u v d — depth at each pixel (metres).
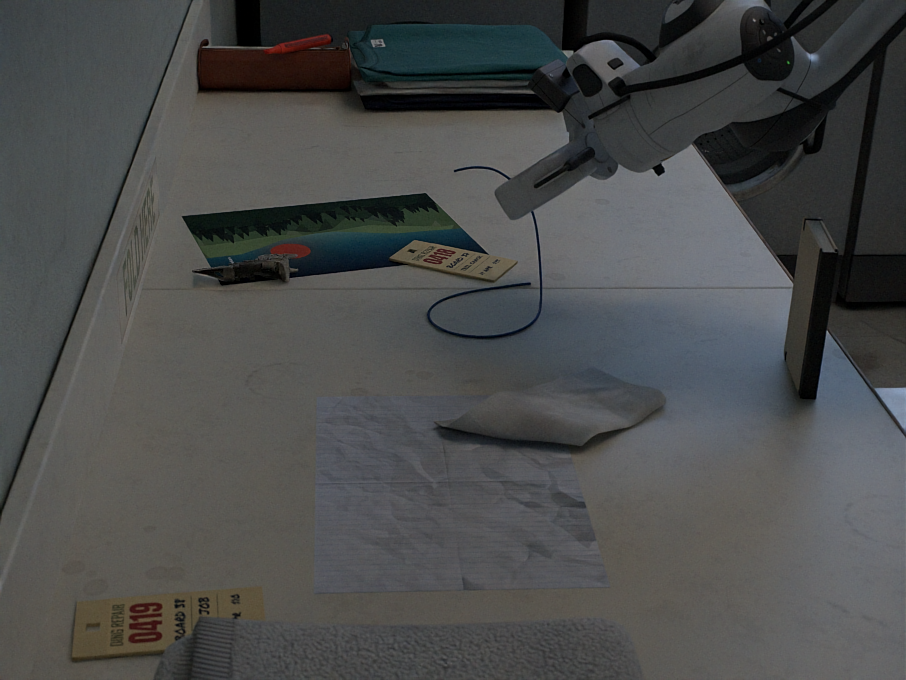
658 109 1.334
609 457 1.217
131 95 1.574
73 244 1.212
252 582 1.039
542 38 2.296
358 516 1.121
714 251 1.645
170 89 1.801
